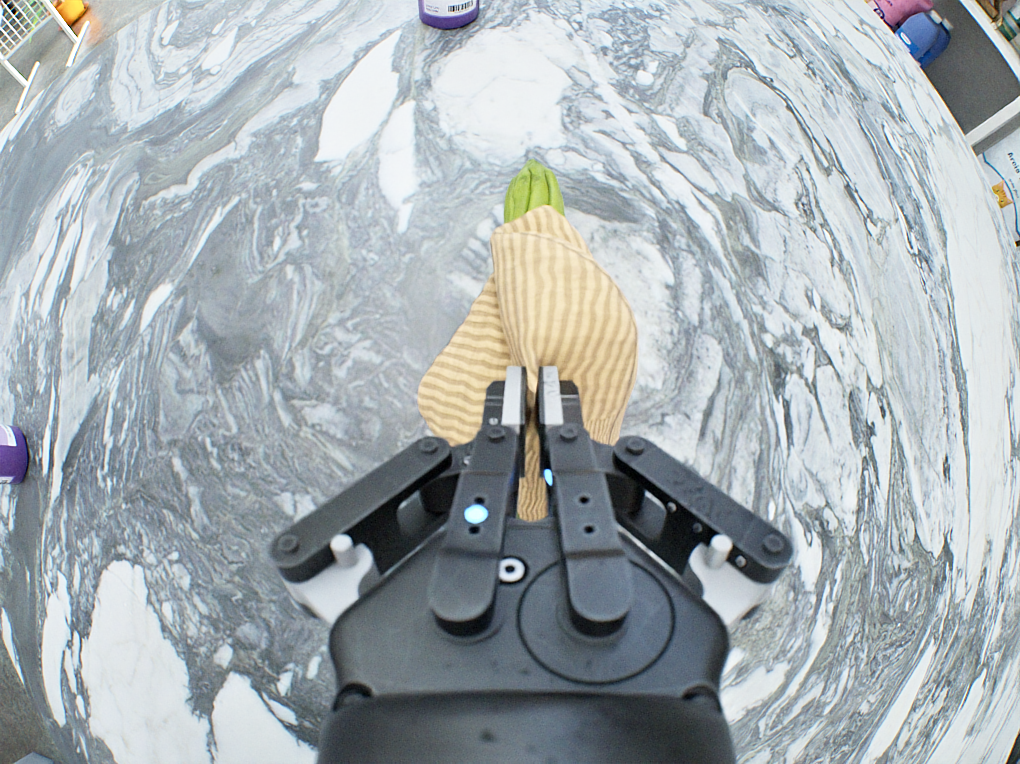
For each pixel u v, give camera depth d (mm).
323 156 252
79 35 1045
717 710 64
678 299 254
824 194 278
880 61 330
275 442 228
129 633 202
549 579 92
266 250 242
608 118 269
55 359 221
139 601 206
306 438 230
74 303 228
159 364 228
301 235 245
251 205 245
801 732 220
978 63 465
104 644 197
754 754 217
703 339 252
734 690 224
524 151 261
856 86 309
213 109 254
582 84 272
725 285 258
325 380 235
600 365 178
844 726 221
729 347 253
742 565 93
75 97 251
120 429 221
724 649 74
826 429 251
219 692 203
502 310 183
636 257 256
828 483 246
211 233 241
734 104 282
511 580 93
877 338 264
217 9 271
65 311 226
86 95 252
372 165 253
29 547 199
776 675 227
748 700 223
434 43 271
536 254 172
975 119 590
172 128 250
